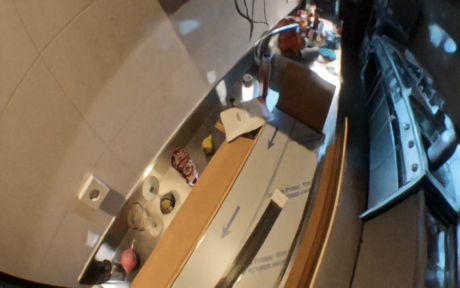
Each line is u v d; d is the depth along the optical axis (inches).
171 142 23.64
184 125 25.07
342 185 51.32
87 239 13.51
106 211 16.11
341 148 15.08
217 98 30.92
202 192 19.99
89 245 13.92
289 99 23.16
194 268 14.18
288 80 22.69
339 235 42.17
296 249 12.57
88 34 8.29
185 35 18.77
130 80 14.42
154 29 14.46
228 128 24.33
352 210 45.13
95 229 14.70
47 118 6.79
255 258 14.09
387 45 49.47
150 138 20.26
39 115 5.92
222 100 32.66
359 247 37.31
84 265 13.18
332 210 11.49
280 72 44.07
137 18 12.08
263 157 20.10
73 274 11.17
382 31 52.84
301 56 37.18
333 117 26.61
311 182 17.24
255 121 23.42
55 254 8.47
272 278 12.73
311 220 16.37
